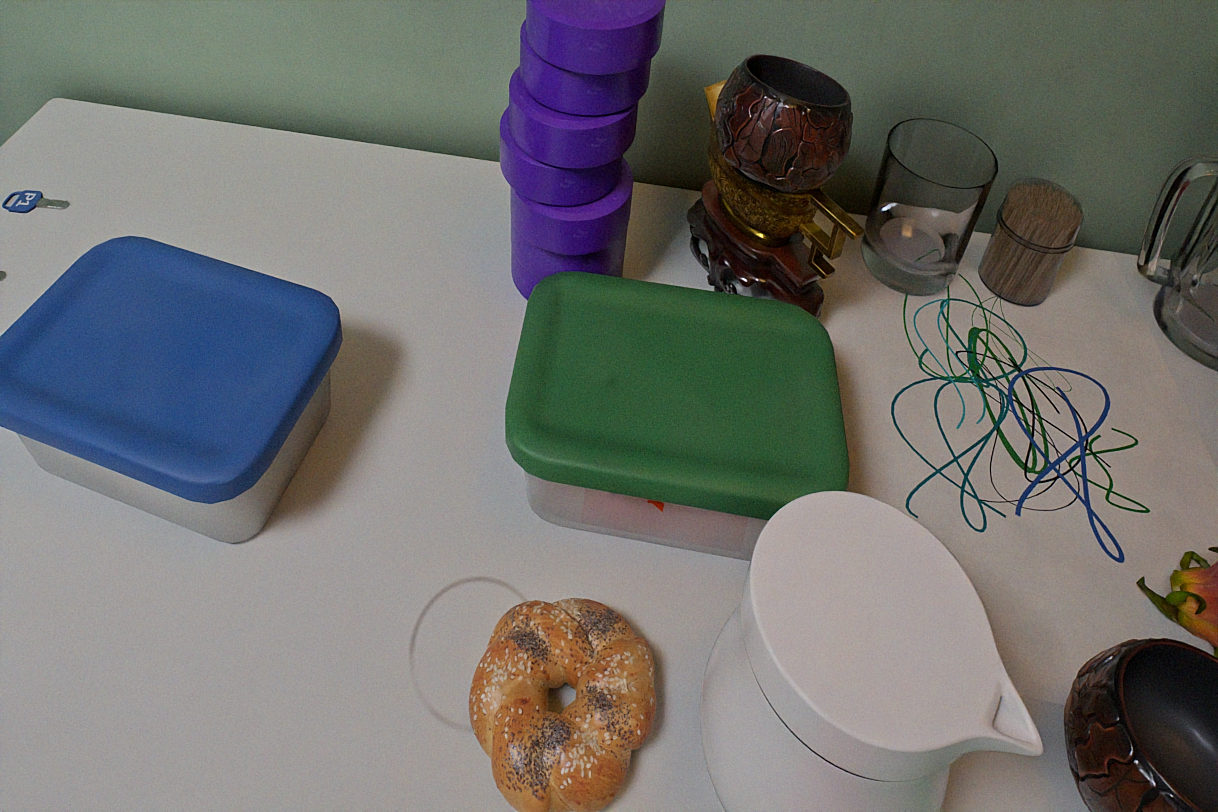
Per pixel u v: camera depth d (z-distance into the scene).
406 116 0.755
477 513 0.501
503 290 0.633
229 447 0.449
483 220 0.690
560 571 0.476
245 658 0.438
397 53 0.722
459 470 0.521
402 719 0.419
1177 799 0.347
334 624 0.452
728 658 0.366
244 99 0.779
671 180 0.737
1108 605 0.468
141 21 0.755
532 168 0.548
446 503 0.505
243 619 0.453
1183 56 0.600
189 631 0.448
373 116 0.762
